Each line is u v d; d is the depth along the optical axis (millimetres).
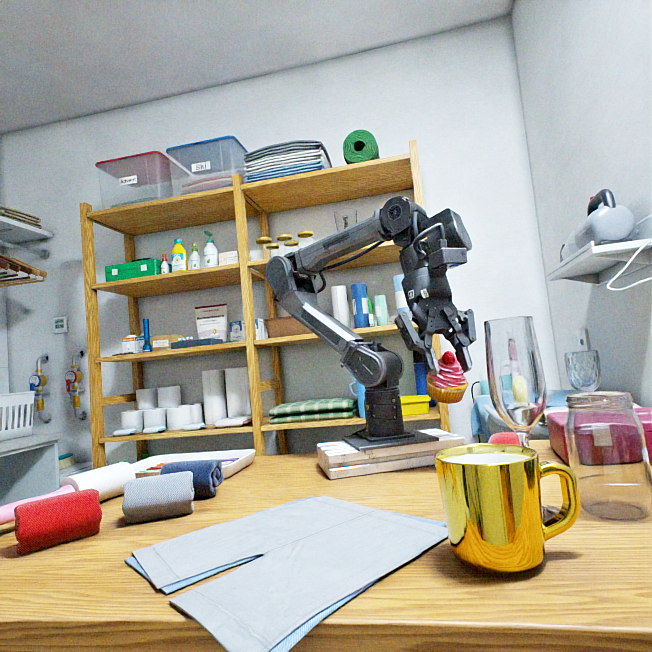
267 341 1930
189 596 384
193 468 706
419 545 440
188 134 2476
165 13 1950
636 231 1154
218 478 727
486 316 2093
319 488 696
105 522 635
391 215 785
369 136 1906
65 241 2595
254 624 336
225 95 2444
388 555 424
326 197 2197
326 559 429
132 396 2343
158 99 2525
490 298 2095
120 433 2068
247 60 2280
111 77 2316
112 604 396
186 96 2493
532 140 2008
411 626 324
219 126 2440
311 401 2045
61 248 2598
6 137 2724
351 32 2159
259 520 560
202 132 2459
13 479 2156
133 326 2418
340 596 357
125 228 2365
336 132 2301
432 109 2207
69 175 2618
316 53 2277
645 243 1037
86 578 455
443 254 682
